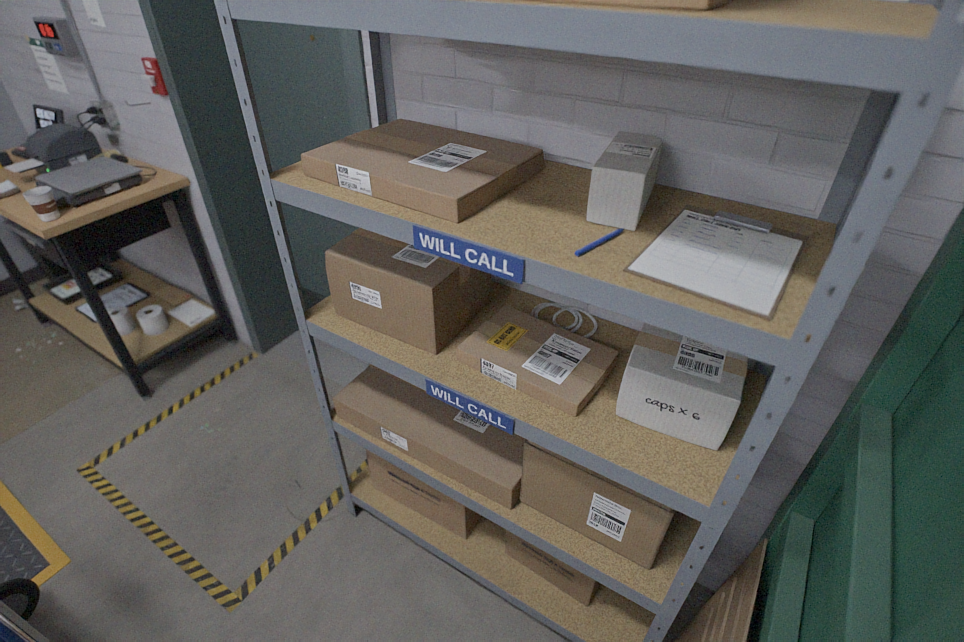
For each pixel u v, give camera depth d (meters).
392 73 1.362
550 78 1.141
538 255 0.878
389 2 0.761
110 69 2.129
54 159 2.186
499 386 1.193
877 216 0.564
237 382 2.561
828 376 1.142
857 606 0.642
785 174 0.985
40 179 2.053
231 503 2.014
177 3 1.822
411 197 1.005
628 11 0.604
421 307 1.210
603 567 1.255
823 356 1.126
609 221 0.956
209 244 2.445
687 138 1.050
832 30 0.505
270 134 2.236
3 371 2.621
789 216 1.001
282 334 2.804
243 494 2.047
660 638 1.251
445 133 1.250
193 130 2.028
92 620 1.656
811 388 1.179
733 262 0.850
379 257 1.268
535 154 1.135
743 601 1.171
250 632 1.636
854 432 0.903
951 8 0.449
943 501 0.628
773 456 1.331
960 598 0.418
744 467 0.844
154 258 2.908
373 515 1.976
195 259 2.467
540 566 1.600
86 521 1.944
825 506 1.088
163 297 2.786
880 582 0.666
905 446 0.807
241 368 2.643
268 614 1.681
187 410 2.409
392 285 1.222
